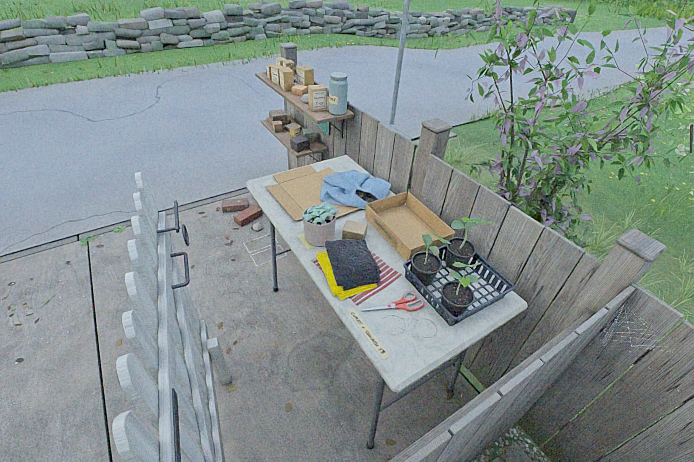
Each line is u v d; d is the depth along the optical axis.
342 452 1.468
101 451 1.420
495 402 0.701
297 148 2.183
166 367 0.772
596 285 1.043
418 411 1.611
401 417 1.588
